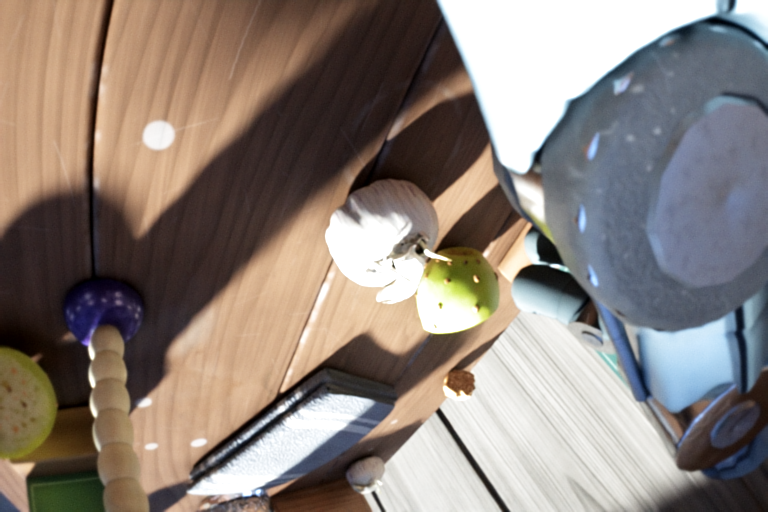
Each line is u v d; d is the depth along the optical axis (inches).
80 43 3.94
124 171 5.54
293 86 6.04
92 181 5.47
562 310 3.97
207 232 7.16
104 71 4.42
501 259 13.27
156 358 8.69
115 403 5.36
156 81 4.90
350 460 21.43
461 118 8.16
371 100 6.91
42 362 6.93
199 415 11.20
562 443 17.29
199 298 8.15
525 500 18.76
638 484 13.99
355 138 7.33
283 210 7.70
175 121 5.47
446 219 10.32
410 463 26.38
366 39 6.01
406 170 8.49
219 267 7.86
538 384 18.54
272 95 5.98
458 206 10.19
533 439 18.64
